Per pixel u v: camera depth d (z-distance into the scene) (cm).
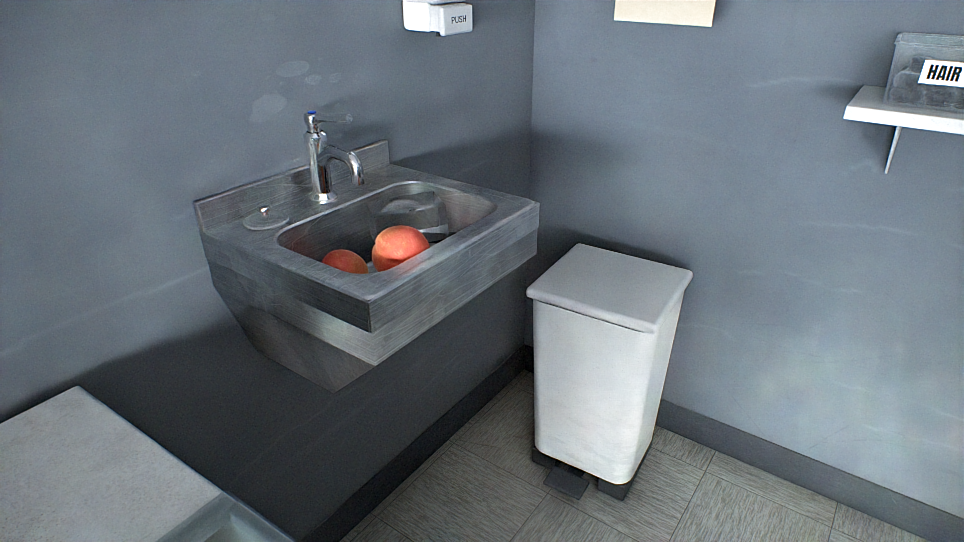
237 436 108.6
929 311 123.9
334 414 128.7
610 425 142.4
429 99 126.1
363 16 106.0
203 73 85.6
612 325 129.5
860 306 131.3
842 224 127.1
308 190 104.8
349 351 80.4
